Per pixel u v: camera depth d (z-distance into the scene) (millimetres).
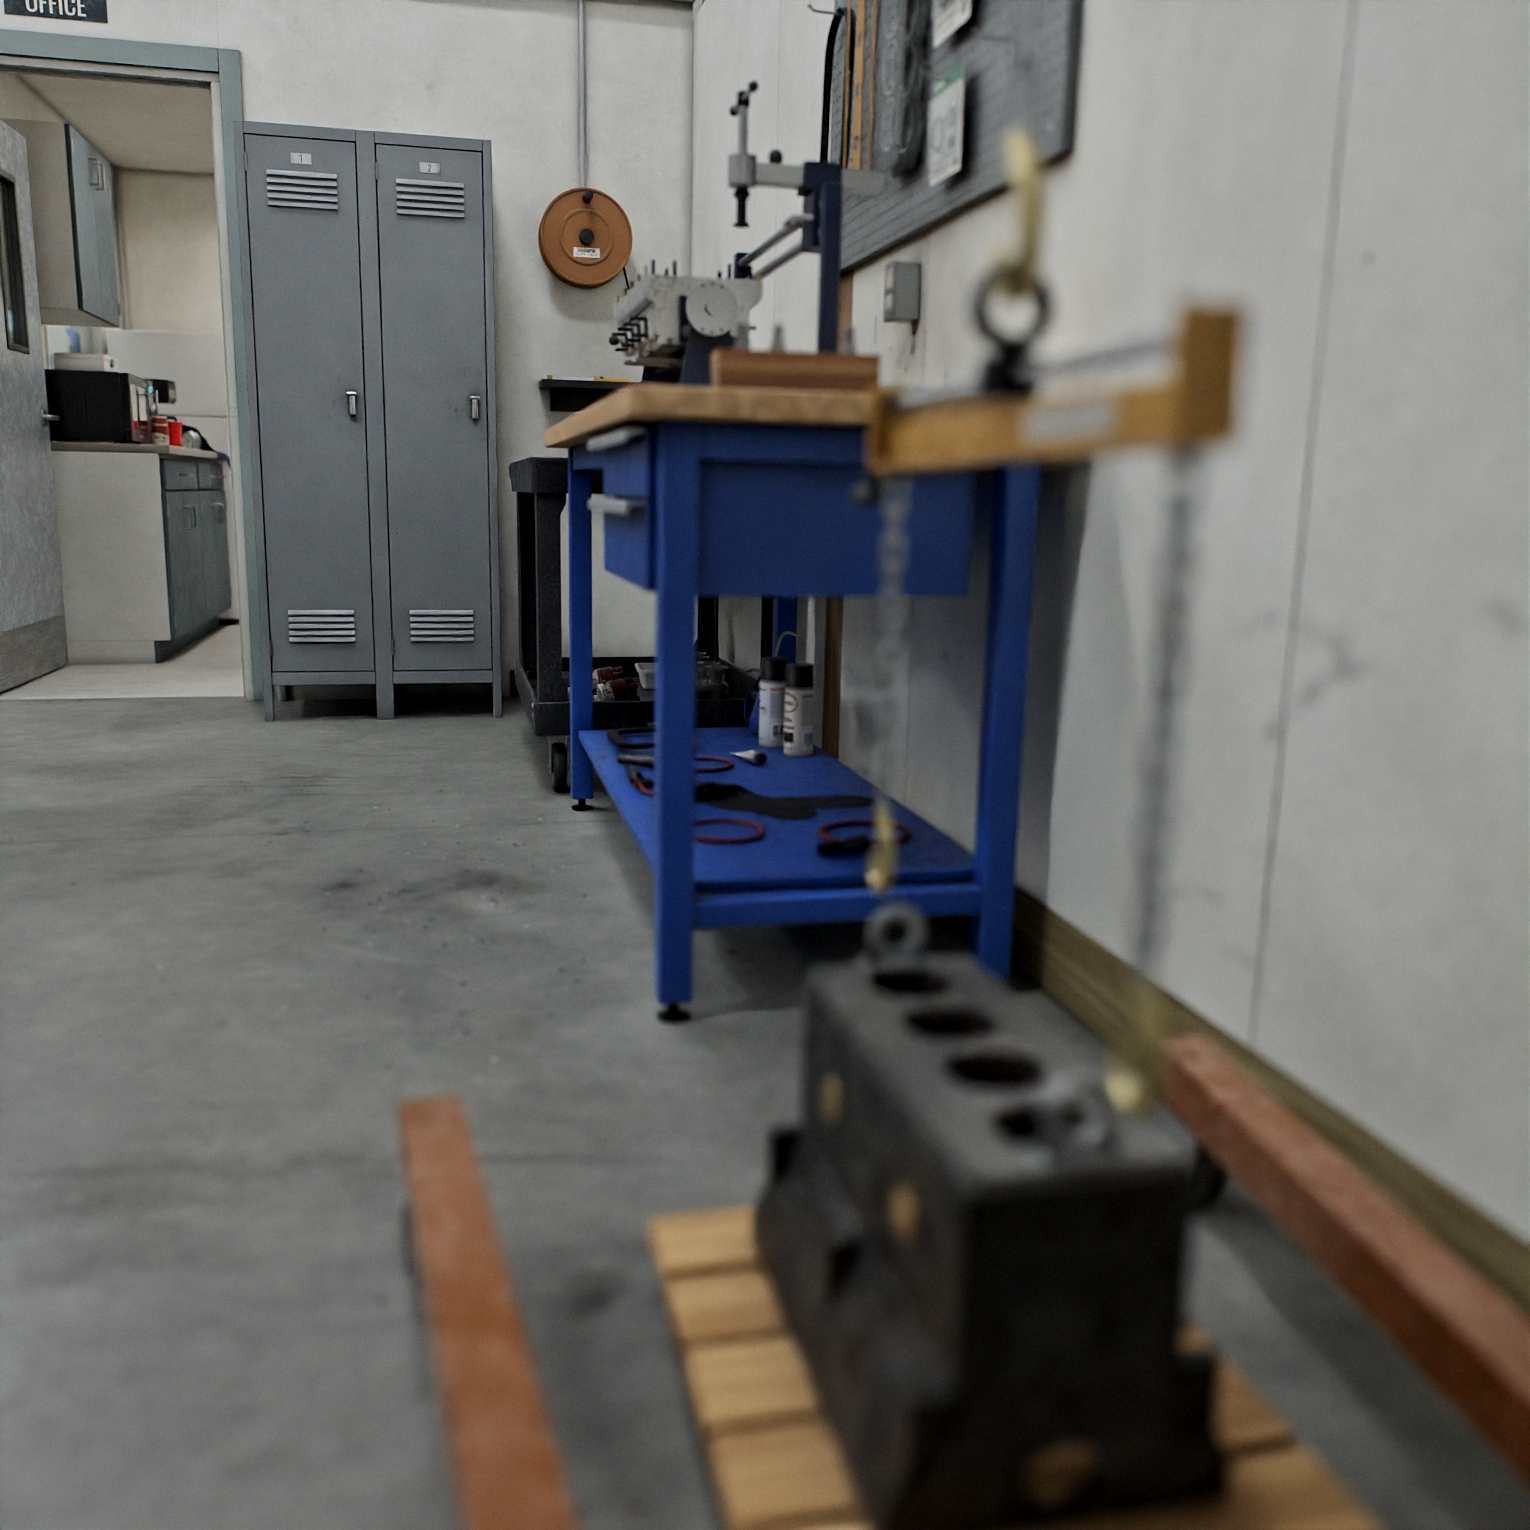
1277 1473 940
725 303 2514
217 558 6788
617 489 2162
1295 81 1430
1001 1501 873
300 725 4307
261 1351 1201
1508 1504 1048
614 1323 1252
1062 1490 920
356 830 3015
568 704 3339
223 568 6966
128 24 4287
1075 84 1908
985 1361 848
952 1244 842
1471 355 1197
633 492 1984
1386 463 1308
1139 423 742
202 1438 1091
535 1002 2029
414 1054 1835
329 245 4126
